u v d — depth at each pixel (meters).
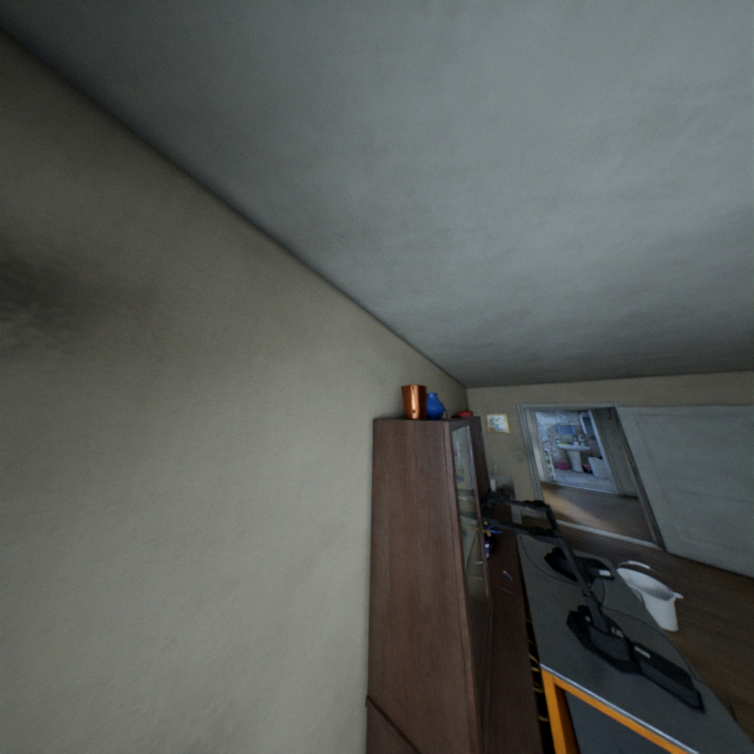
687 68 0.256
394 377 1.020
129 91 0.279
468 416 2.000
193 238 0.366
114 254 0.282
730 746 0.494
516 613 0.783
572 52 0.246
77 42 0.242
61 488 0.223
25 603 0.198
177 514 0.296
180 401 0.318
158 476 0.286
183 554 0.295
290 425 0.477
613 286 0.691
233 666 0.324
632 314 0.881
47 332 0.230
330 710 0.455
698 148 0.333
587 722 0.728
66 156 0.259
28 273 0.225
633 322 0.956
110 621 0.236
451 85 0.271
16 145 0.231
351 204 0.427
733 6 0.217
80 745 0.211
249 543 0.369
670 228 0.475
